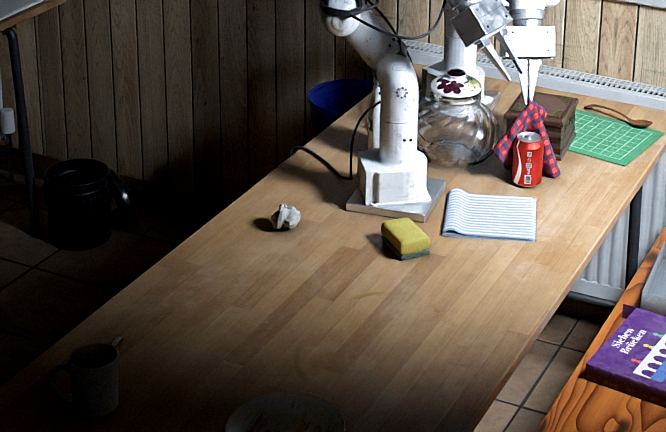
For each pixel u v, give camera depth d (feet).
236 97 14.252
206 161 14.644
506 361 8.272
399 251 9.335
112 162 15.179
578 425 9.248
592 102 11.860
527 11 10.264
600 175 10.582
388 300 8.864
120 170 15.164
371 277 9.118
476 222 9.818
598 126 11.384
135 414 7.706
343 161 10.689
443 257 9.382
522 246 9.548
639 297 10.754
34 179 14.274
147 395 7.870
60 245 14.236
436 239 9.606
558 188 10.365
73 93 15.129
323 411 7.703
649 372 9.610
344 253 9.397
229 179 14.587
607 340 9.962
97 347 7.796
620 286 12.696
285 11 13.712
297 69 13.848
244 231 9.640
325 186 10.296
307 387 7.980
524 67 10.344
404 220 9.574
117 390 7.726
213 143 14.539
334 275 9.129
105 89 14.930
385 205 9.901
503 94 11.969
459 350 8.366
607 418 9.327
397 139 9.854
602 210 10.062
